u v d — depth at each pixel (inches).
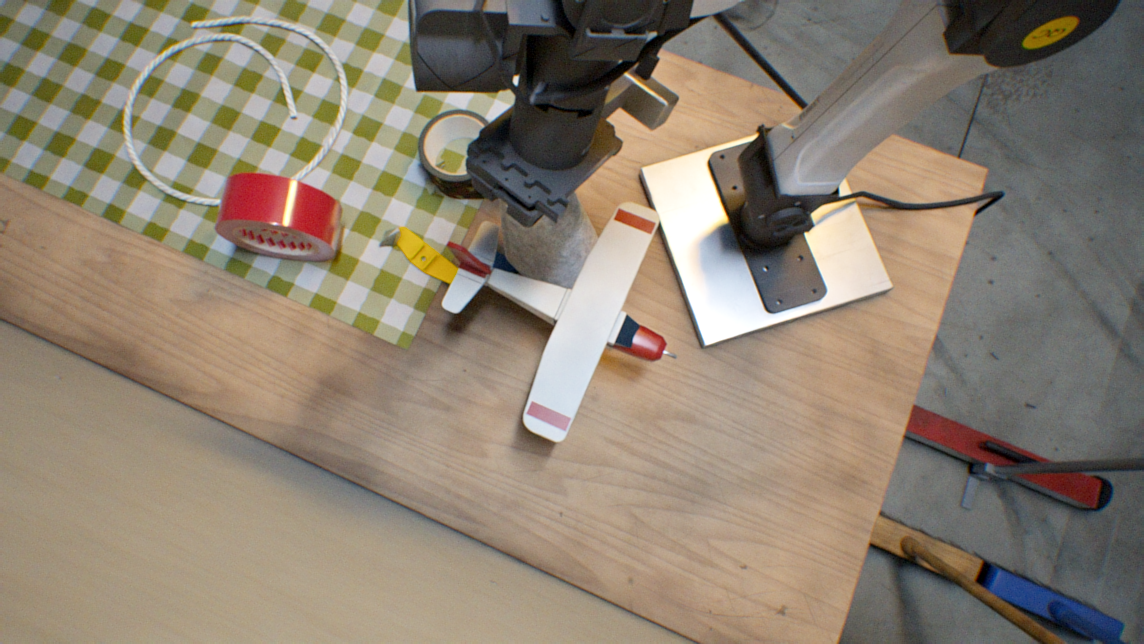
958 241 29.32
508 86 14.06
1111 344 63.23
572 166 17.42
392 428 27.68
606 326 23.57
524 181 17.04
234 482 17.84
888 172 30.14
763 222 24.72
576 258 24.93
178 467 16.74
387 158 30.55
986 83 69.94
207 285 29.26
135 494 13.04
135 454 16.13
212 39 31.88
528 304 24.11
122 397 23.16
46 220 30.08
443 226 29.73
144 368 28.41
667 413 27.69
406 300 28.93
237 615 9.58
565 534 26.60
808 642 25.56
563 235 23.53
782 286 27.85
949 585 58.35
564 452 27.36
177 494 14.33
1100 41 70.95
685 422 27.59
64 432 15.26
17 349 23.40
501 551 26.53
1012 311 64.11
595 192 30.08
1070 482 57.18
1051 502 59.90
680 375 28.06
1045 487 57.14
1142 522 59.41
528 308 24.70
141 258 29.59
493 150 17.34
